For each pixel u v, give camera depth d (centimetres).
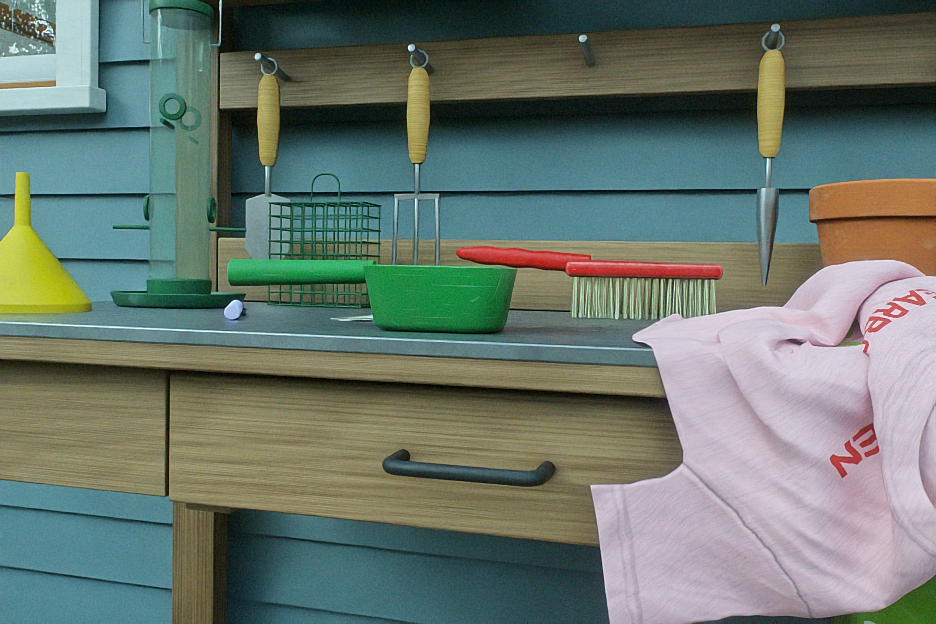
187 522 122.3
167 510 130.6
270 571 126.4
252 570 127.2
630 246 104.0
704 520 50.0
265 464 60.5
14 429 66.7
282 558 126.0
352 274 63.3
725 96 106.5
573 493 54.5
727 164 106.8
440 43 109.7
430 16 116.8
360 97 113.0
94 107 128.3
